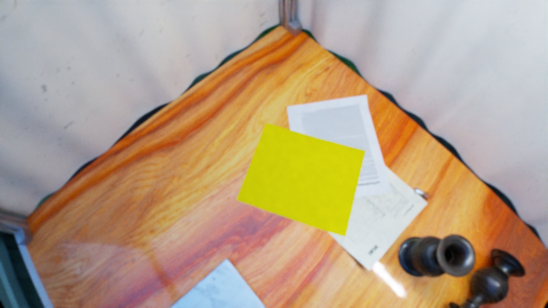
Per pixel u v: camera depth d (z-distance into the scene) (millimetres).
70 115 655
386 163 781
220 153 815
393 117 836
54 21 491
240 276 668
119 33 606
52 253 716
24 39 459
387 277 665
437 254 510
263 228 726
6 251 1138
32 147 639
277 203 749
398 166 775
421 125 1236
